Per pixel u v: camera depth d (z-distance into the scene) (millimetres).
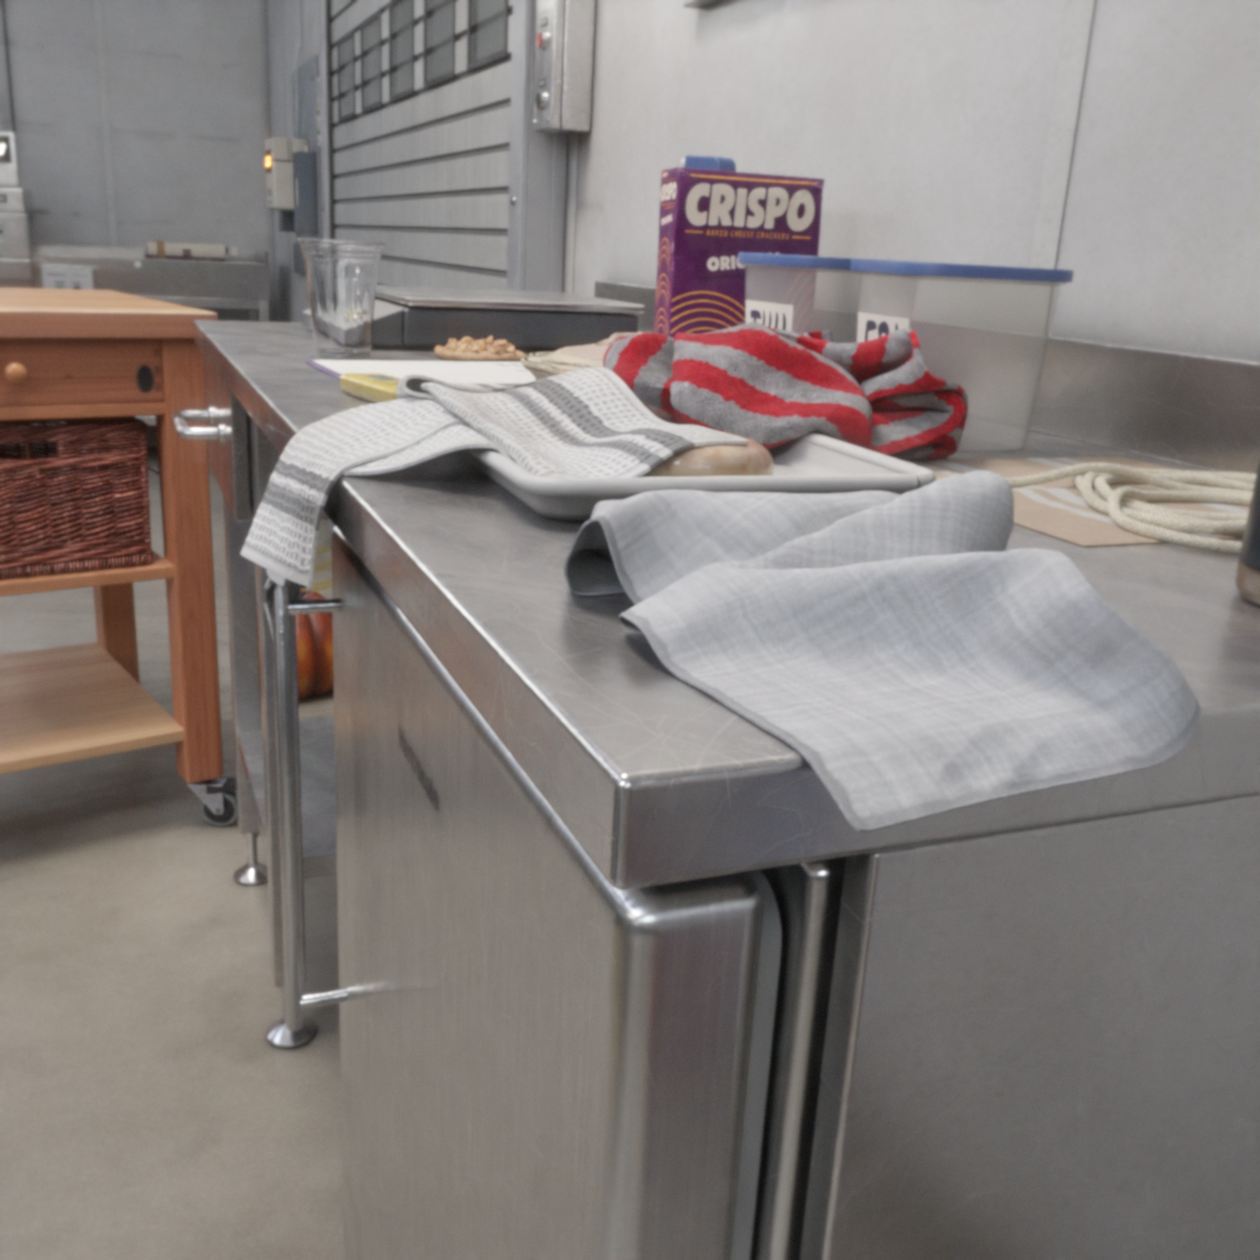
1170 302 953
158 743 2125
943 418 852
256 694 1959
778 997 421
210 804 2214
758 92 1519
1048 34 1055
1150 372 950
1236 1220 500
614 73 1931
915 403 856
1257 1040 470
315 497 724
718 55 1609
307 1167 1436
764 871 425
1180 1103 464
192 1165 1430
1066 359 1032
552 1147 457
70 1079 1561
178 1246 1316
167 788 2376
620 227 1948
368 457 717
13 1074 1565
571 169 2127
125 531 2145
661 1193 409
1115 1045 439
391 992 745
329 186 4000
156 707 2235
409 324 1494
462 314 1515
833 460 775
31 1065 1583
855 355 859
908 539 481
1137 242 979
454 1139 610
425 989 651
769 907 413
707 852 345
